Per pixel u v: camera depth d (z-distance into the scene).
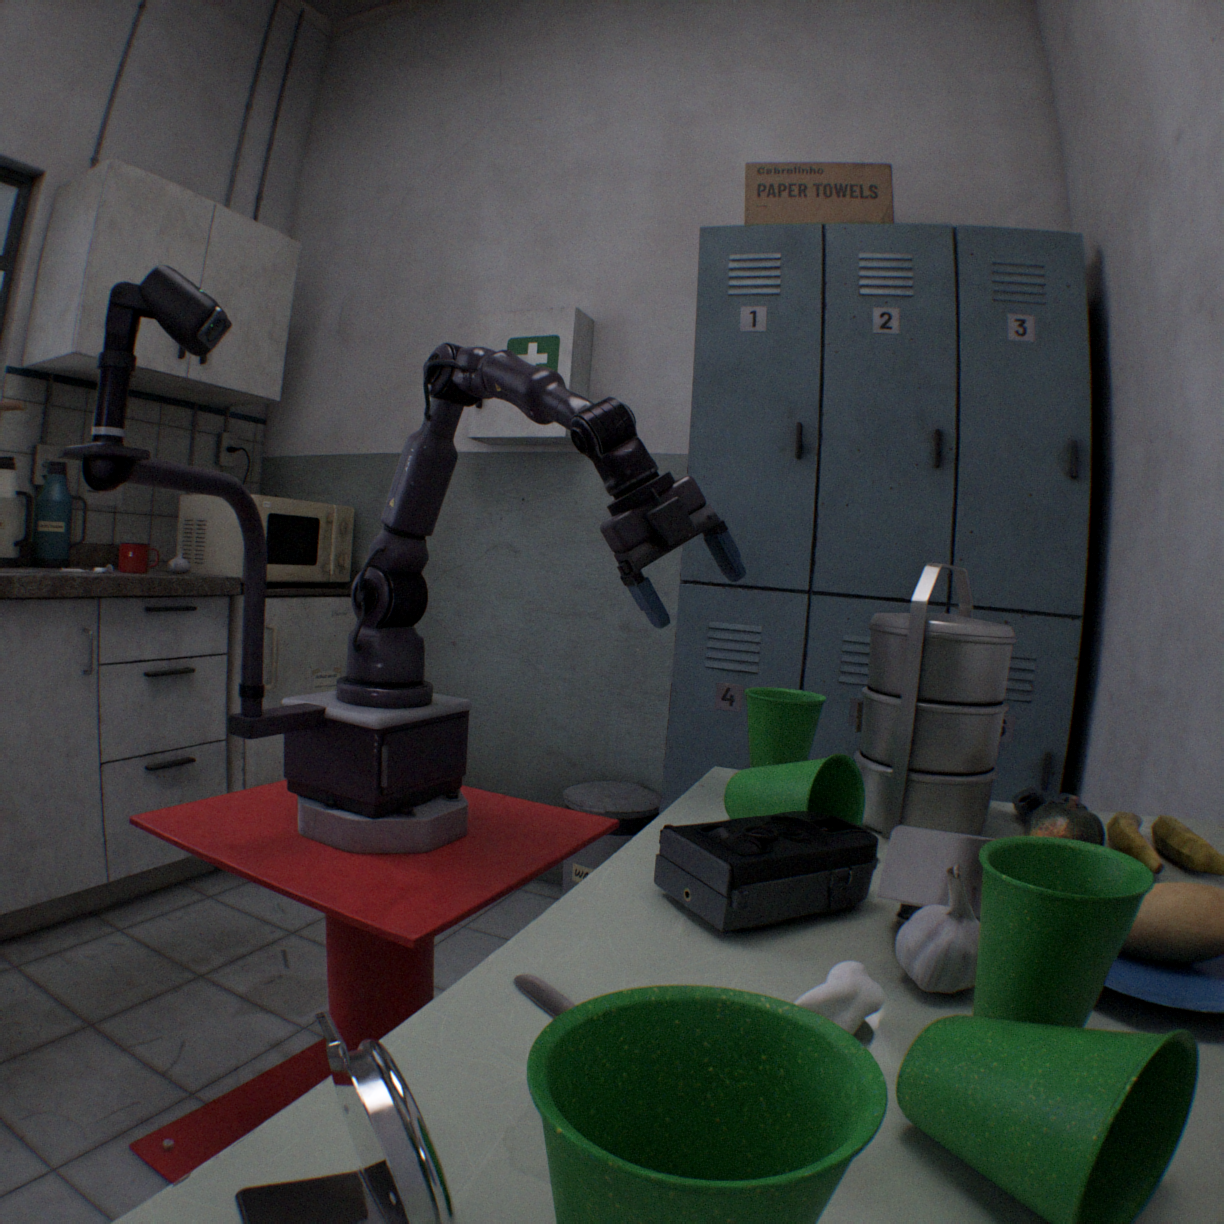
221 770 2.129
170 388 2.227
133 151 2.051
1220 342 0.799
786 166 1.723
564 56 2.304
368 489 2.635
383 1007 1.016
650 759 2.267
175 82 2.117
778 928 0.481
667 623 0.768
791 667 1.714
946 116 1.842
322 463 2.716
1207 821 0.689
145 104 2.037
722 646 1.772
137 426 2.292
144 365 1.944
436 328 2.515
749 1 2.042
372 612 1.016
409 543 1.014
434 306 2.517
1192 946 0.361
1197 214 0.819
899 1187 0.234
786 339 1.691
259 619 0.876
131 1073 1.178
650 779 2.269
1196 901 0.371
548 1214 0.226
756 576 1.740
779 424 1.707
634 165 2.225
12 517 1.774
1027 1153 0.197
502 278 2.414
